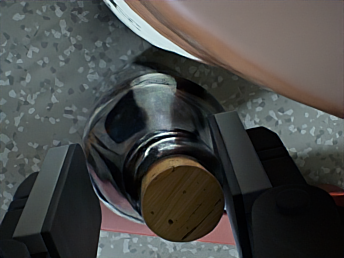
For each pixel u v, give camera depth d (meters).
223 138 0.092
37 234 0.075
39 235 0.075
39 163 0.179
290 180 0.081
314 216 0.063
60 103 0.175
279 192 0.067
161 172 0.080
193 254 0.196
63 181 0.090
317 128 0.191
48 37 0.168
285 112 0.188
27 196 0.096
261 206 0.068
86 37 0.170
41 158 0.178
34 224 0.078
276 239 0.061
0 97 0.171
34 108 0.174
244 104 0.184
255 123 0.187
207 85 0.181
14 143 0.175
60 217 0.082
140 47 0.174
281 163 0.087
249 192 0.074
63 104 0.175
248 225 0.074
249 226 0.072
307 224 0.062
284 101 0.186
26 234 0.075
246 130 0.102
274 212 0.066
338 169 0.197
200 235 0.084
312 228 0.061
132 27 0.135
